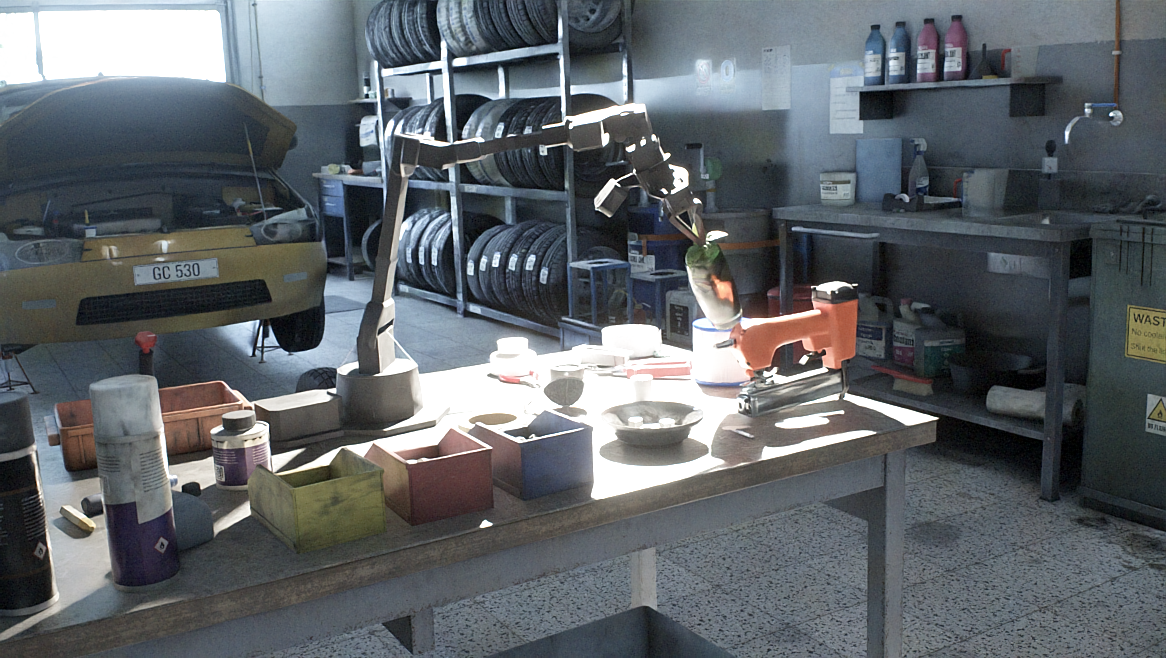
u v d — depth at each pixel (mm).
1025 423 3775
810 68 5196
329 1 10082
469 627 2913
